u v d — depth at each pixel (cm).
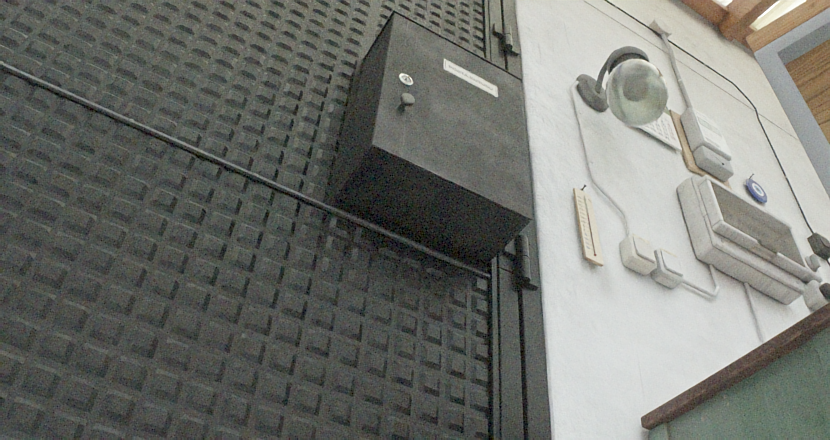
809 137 65.9
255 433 80.1
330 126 120.8
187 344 82.7
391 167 105.9
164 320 82.9
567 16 204.4
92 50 104.0
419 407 94.2
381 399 91.8
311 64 130.2
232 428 79.0
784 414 87.7
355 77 134.8
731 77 256.7
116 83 101.7
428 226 114.5
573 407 104.5
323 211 107.8
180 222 93.2
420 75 121.6
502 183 113.7
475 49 166.7
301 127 117.1
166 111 103.8
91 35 105.1
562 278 123.3
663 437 104.7
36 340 73.4
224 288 90.2
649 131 179.0
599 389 110.0
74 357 74.5
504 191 112.6
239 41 123.5
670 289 139.7
